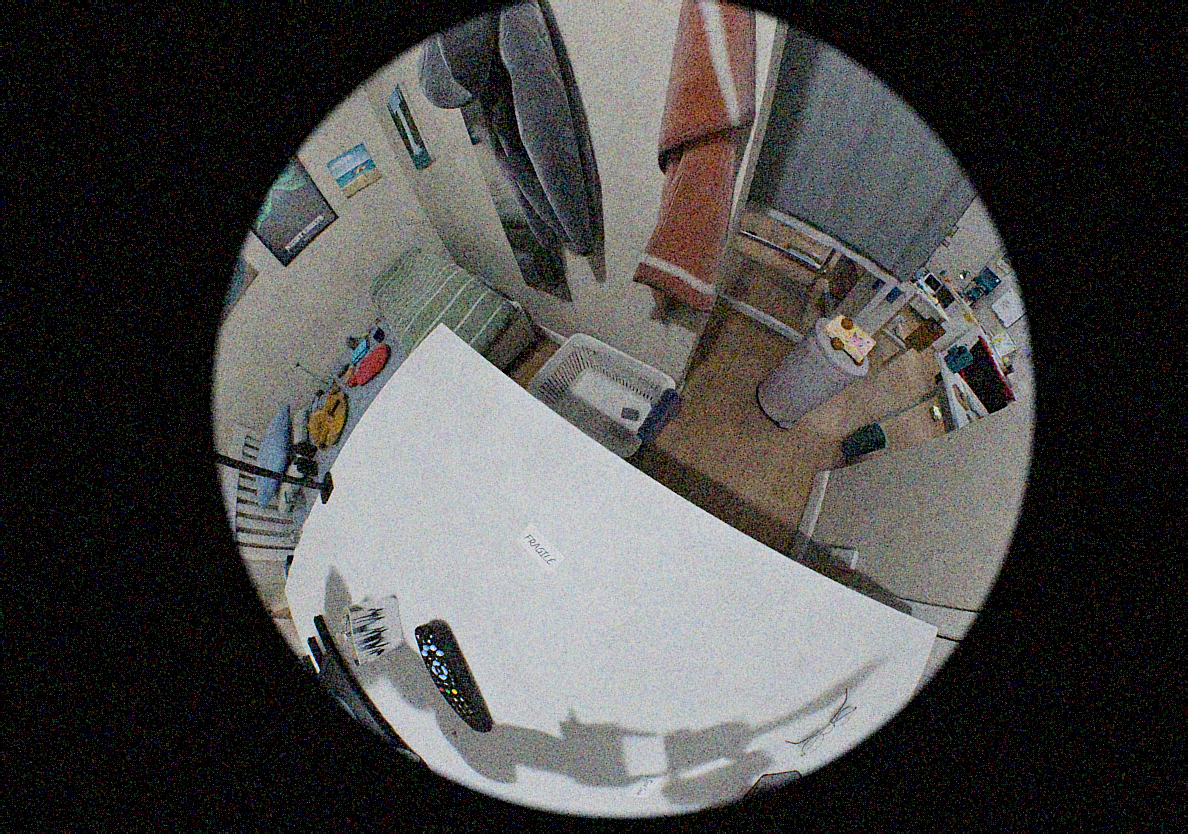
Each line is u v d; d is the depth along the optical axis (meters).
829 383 0.693
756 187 0.626
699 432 1.105
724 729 0.101
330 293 0.621
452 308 0.724
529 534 0.243
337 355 0.817
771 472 0.988
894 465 0.480
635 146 0.292
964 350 0.304
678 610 0.198
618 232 0.514
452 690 0.109
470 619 0.184
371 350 0.799
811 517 0.804
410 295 0.731
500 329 0.863
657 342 0.825
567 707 0.132
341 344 0.821
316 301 0.555
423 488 0.266
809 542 0.727
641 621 0.194
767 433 1.082
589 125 0.276
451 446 0.297
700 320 0.615
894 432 1.001
